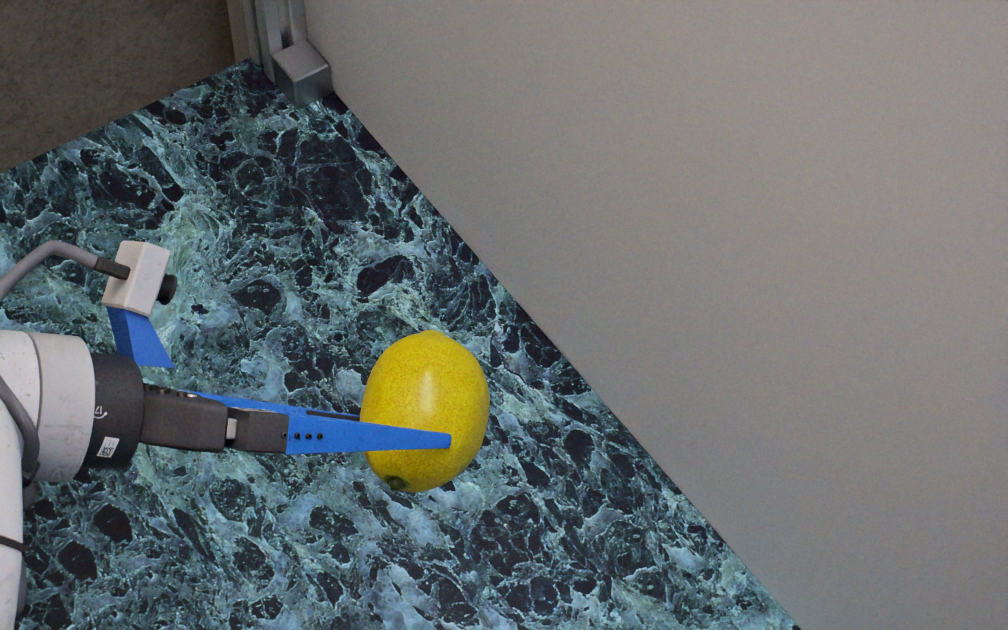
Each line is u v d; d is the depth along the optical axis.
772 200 1.201
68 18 2.411
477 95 1.510
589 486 1.526
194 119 1.762
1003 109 0.970
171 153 1.737
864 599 1.340
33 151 2.528
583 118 1.372
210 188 1.713
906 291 1.120
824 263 1.183
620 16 1.259
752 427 1.366
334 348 1.608
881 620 1.333
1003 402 1.087
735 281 1.290
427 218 1.690
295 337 1.615
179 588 1.475
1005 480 1.121
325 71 1.754
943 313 1.098
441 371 1.124
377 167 1.726
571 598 1.467
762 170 1.195
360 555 1.491
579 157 1.406
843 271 1.168
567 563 1.485
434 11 1.507
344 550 1.494
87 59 2.474
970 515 1.172
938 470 1.179
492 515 1.511
